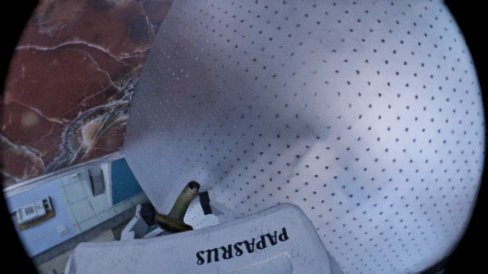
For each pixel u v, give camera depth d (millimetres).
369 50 188
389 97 189
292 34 243
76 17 188
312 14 216
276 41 259
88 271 60
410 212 187
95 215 1009
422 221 172
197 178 429
